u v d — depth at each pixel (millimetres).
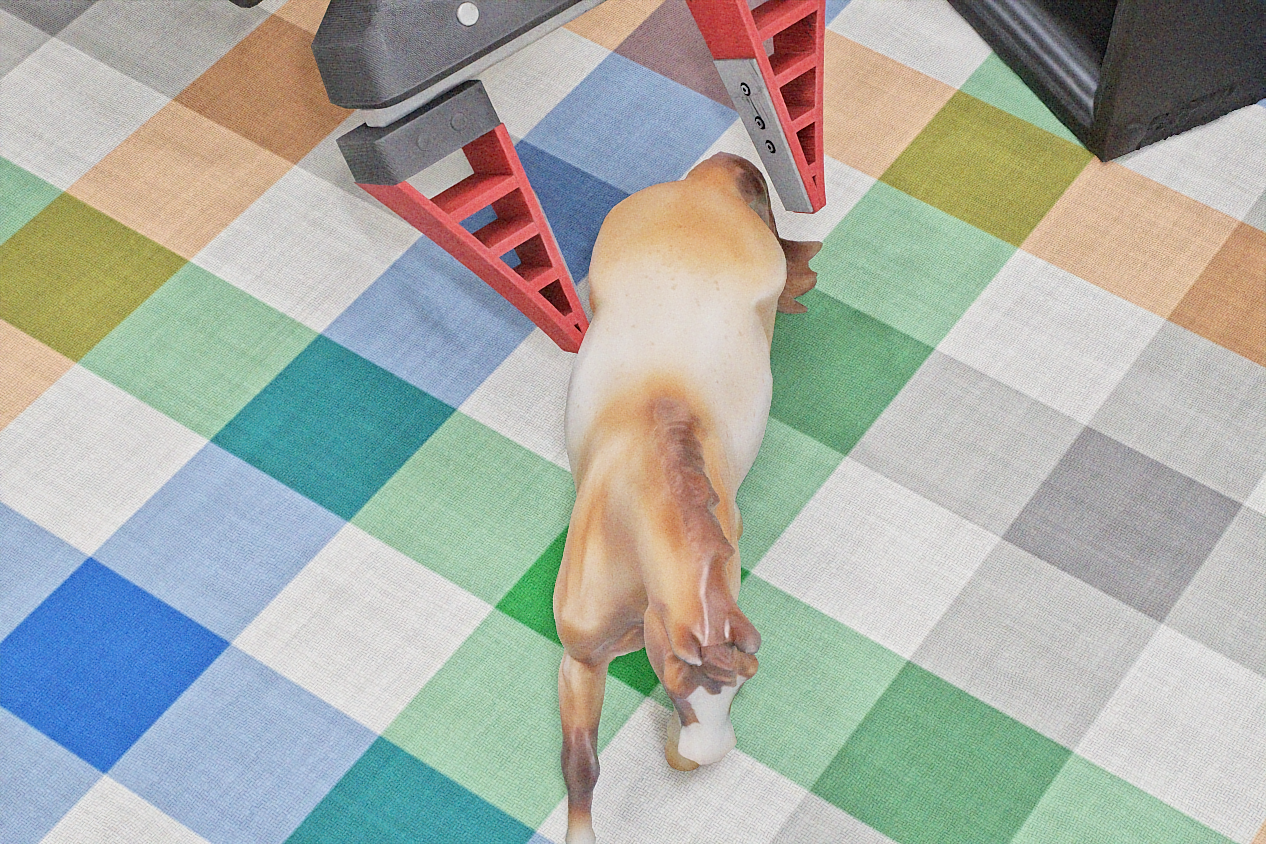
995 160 858
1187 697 726
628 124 865
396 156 654
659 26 895
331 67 663
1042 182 852
